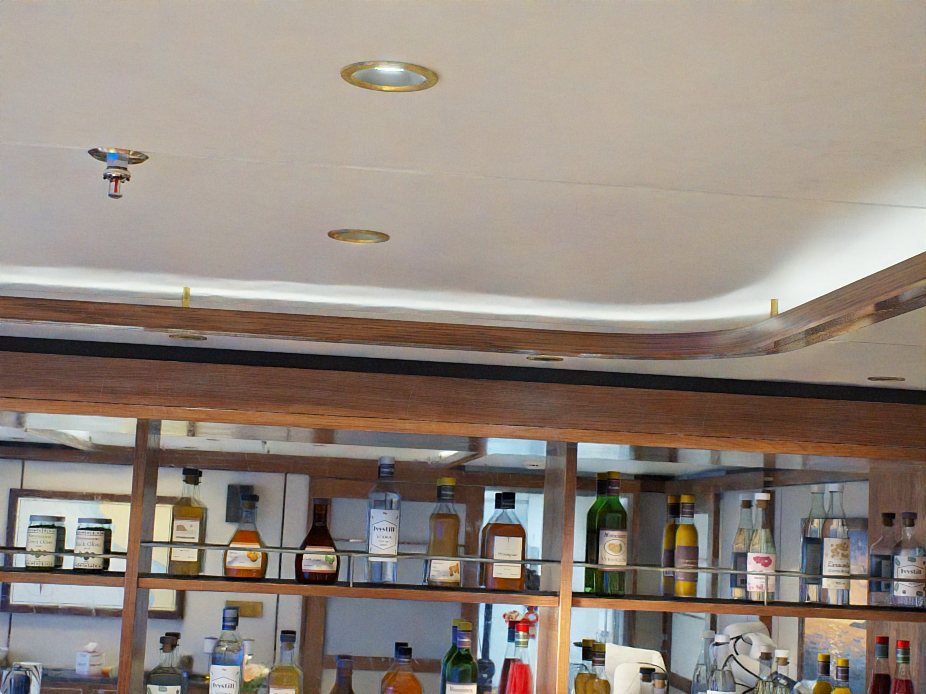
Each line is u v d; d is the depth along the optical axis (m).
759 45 1.135
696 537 3.718
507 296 2.429
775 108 1.299
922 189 1.566
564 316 2.624
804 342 2.266
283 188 1.711
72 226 2.006
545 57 1.189
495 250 2.030
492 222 1.844
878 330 2.607
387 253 2.093
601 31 1.121
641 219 1.784
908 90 1.229
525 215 1.793
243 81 1.296
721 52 1.156
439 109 1.353
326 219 1.876
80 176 1.700
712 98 1.278
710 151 1.454
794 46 1.134
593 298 2.406
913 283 1.741
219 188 1.727
